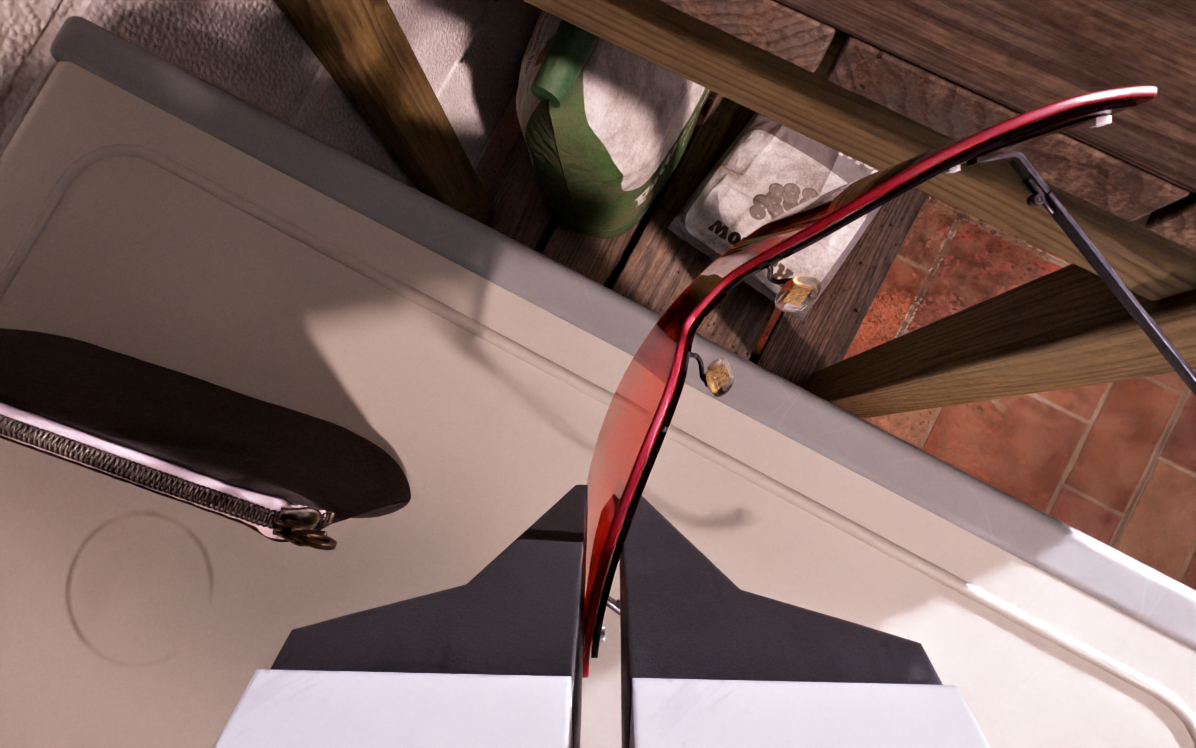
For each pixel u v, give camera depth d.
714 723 0.070
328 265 0.275
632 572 0.100
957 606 0.249
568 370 0.265
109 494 0.271
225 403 0.230
